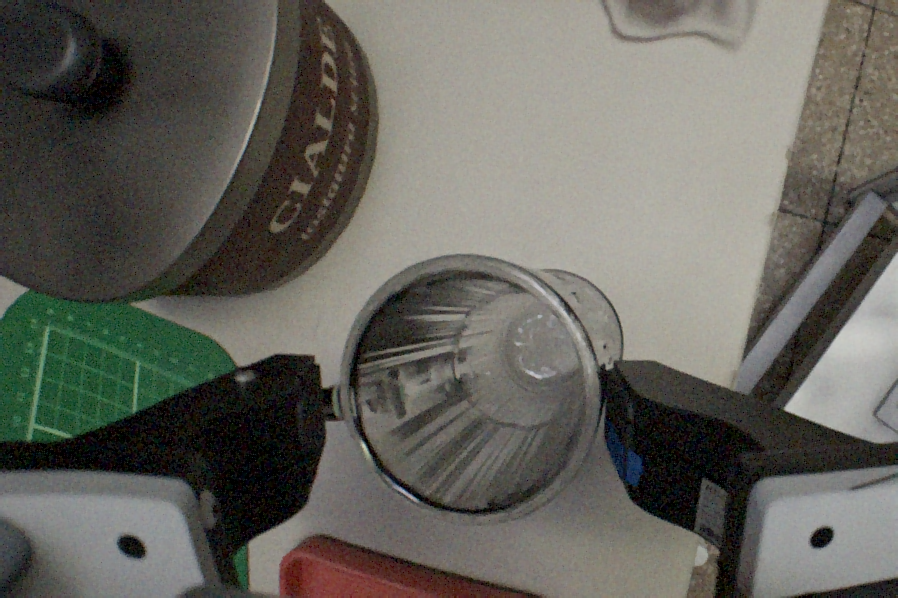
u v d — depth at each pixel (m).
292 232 0.170
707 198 0.233
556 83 0.221
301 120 0.148
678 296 0.231
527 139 0.220
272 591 0.198
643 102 0.228
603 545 0.226
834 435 0.110
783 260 1.160
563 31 0.222
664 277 0.230
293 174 0.154
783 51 0.238
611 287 0.226
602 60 0.225
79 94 0.101
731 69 0.234
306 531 0.202
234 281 0.163
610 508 0.226
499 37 0.217
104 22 0.111
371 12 0.207
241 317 0.198
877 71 1.193
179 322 0.191
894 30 1.200
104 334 0.179
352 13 0.205
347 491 0.206
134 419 0.068
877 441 0.698
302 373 0.101
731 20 0.234
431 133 0.213
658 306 0.229
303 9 0.144
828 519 0.071
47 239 0.108
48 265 0.108
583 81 0.223
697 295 0.232
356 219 0.207
